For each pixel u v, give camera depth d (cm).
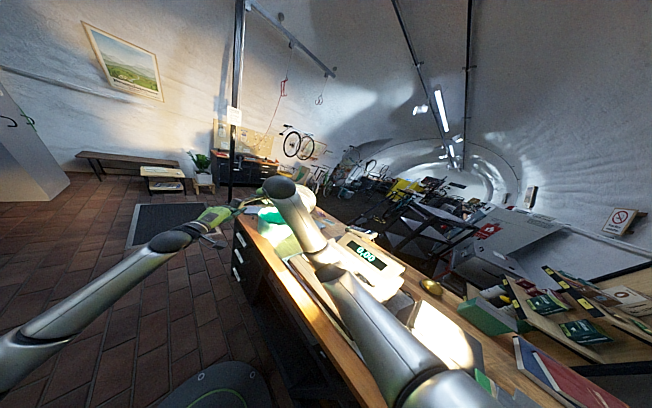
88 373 64.2
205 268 124.3
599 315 62.9
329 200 404.9
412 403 13.0
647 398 64.9
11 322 71.4
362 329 20.9
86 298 25.0
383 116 318.5
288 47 166.2
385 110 293.6
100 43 137.7
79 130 186.9
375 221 345.0
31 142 138.2
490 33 119.4
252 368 75.7
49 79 150.1
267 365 80.8
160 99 192.7
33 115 163.2
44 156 149.3
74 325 24.0
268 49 166.9
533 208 260.3
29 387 57.9
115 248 119.3
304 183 352.0
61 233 119.1
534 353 43.3
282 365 69.8
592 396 35.6
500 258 158.5
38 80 147.8
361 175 687.2
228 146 275.6
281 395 72.5
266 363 81.4
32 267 93.5
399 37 146.8
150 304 91.9
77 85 160.0
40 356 21.7
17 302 78.0
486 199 741.0
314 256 34.4
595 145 137.0
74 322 24.0
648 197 105.1
